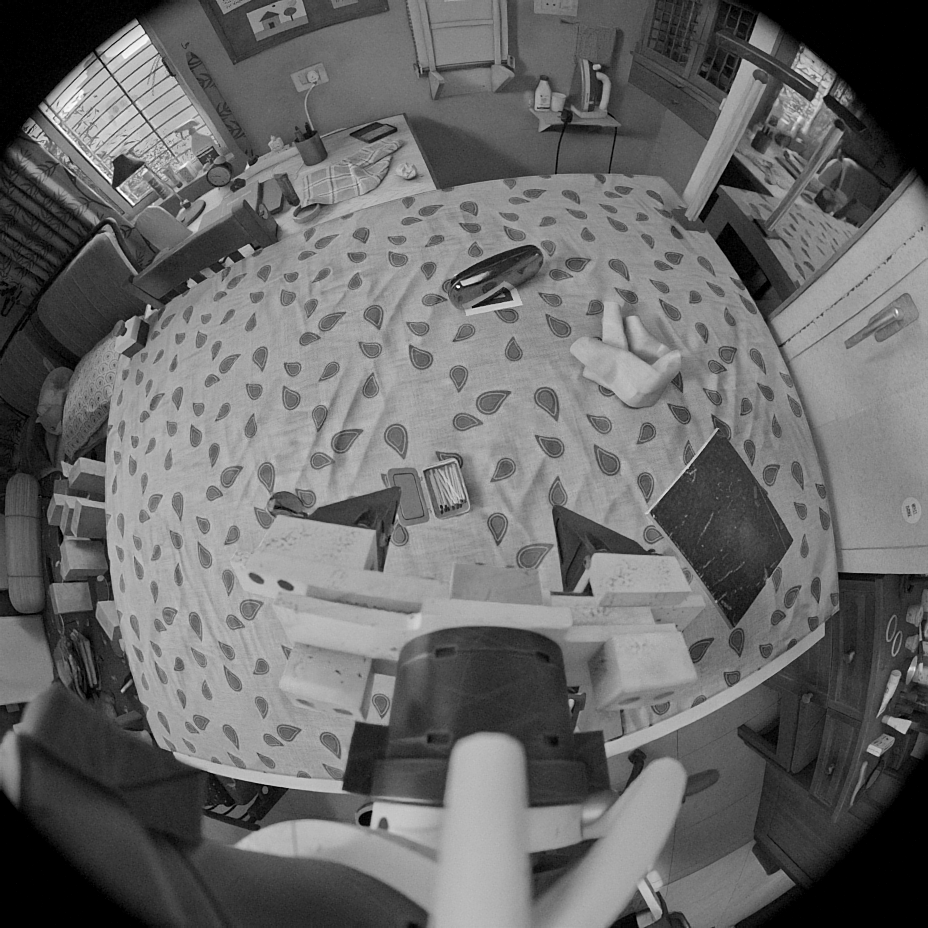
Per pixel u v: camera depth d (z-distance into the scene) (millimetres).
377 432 464
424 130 929
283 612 98
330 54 510
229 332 529
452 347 476
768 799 700
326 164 746
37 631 765
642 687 80
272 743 396
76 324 771
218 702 414
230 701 413
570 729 76
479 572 105
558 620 92
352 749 73
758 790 791
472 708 72
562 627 93
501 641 88
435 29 470
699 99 428
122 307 845
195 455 491
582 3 341
